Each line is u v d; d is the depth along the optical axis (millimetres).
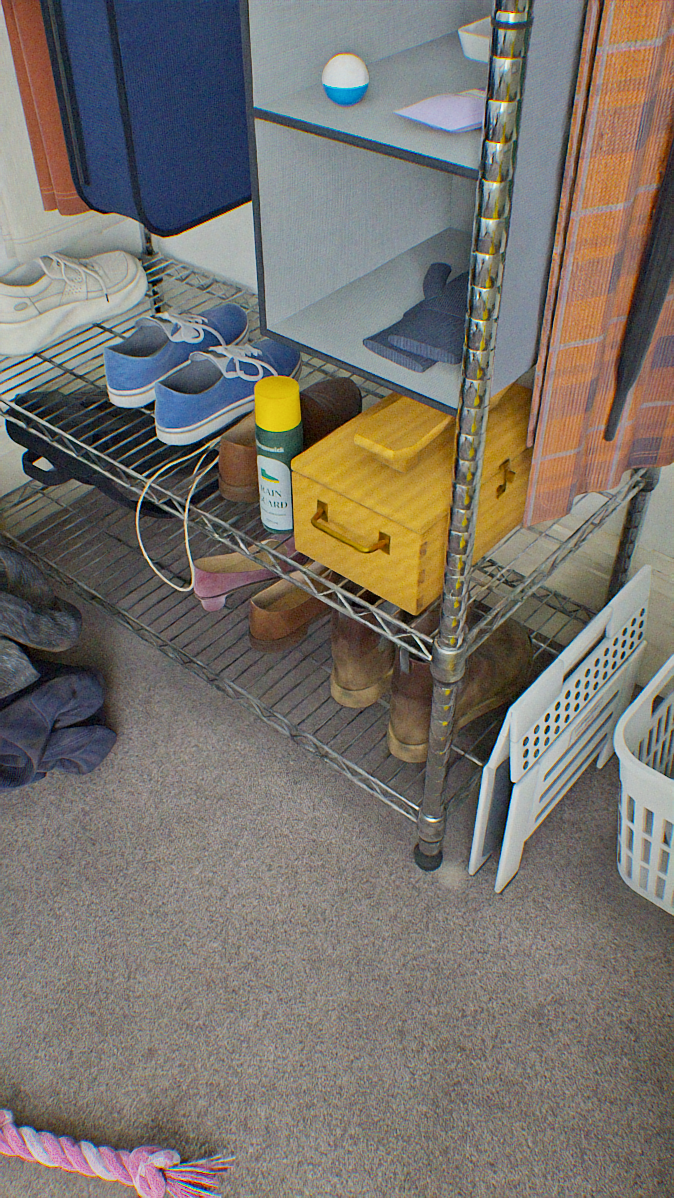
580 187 740
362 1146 1028
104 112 767
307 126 794
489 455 1033
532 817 1186
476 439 829
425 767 1244
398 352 901
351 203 976
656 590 1358
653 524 1334
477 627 1026
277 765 1379
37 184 1162
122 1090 1072
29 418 1458
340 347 932
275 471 1069
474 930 1199
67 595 1633
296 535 1095
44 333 1427
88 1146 1005
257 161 856
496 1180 1004
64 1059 1096
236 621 1584
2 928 1209
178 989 1151
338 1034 1112
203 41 773
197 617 1591
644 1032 1108
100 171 808
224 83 808
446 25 966
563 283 790
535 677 1490
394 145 759
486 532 1076
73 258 1462
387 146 756
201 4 756
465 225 1107
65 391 1702
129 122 755
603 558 1397
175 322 1328
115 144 778
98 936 1200
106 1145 1032
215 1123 1046
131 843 1293
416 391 876
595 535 1402
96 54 739
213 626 1576
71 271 1439
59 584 1652
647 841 1280
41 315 1418
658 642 1408
